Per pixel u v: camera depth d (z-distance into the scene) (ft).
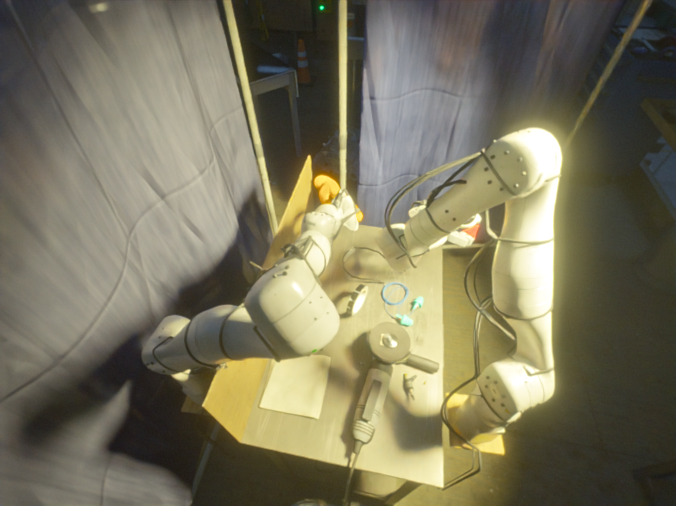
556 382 5.942
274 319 1.290
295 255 1.490
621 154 8.577
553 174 1.676
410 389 3.029
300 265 1.417
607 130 8.211
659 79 7.071
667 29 8.321
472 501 4.869
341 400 3.032
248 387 2.827
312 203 4.215
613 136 8.288
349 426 2.896
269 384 3.101
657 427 5.474
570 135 4.904
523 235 1.826
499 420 2.254
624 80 7.375
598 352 6.289
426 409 2.980
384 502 4.838
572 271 7.487
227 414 2.462
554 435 5.408
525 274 1.795
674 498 4.632
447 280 7.350
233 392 2.517
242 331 1.649
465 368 6.110
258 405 3.009
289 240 3.431
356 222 2.889
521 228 1.838
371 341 3.126
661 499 4.625
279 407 2.982
